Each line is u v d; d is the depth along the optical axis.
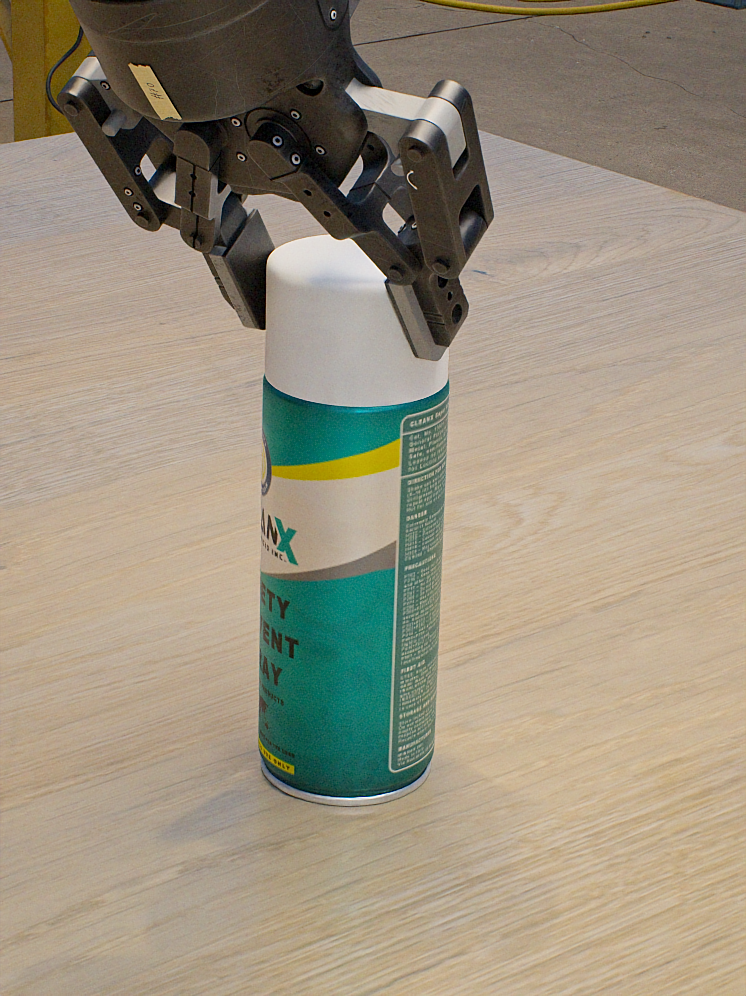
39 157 1.652
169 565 1.060
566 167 1.667
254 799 0.879
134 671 0.968
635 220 1.556
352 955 0.790
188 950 0.790
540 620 1.021
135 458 1.170
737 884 0.836
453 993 0.773
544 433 1.215
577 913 0.817
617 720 0.942
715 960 0.794
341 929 0.804
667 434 1.218
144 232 1.503
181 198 0.794
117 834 0.855
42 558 1.063
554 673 0.977
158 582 1.044
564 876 0.838
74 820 0.863
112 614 1.014
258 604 1.027
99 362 1.290
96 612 1.016
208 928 0.802
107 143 0.798
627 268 1.464
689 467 1.179
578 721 0.940
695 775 0.904
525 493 1.144
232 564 1.063
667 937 0.805
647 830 0.867
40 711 0.936
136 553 1.070
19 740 0.914
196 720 0.932
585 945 0.800
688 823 0.873
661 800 0.887
